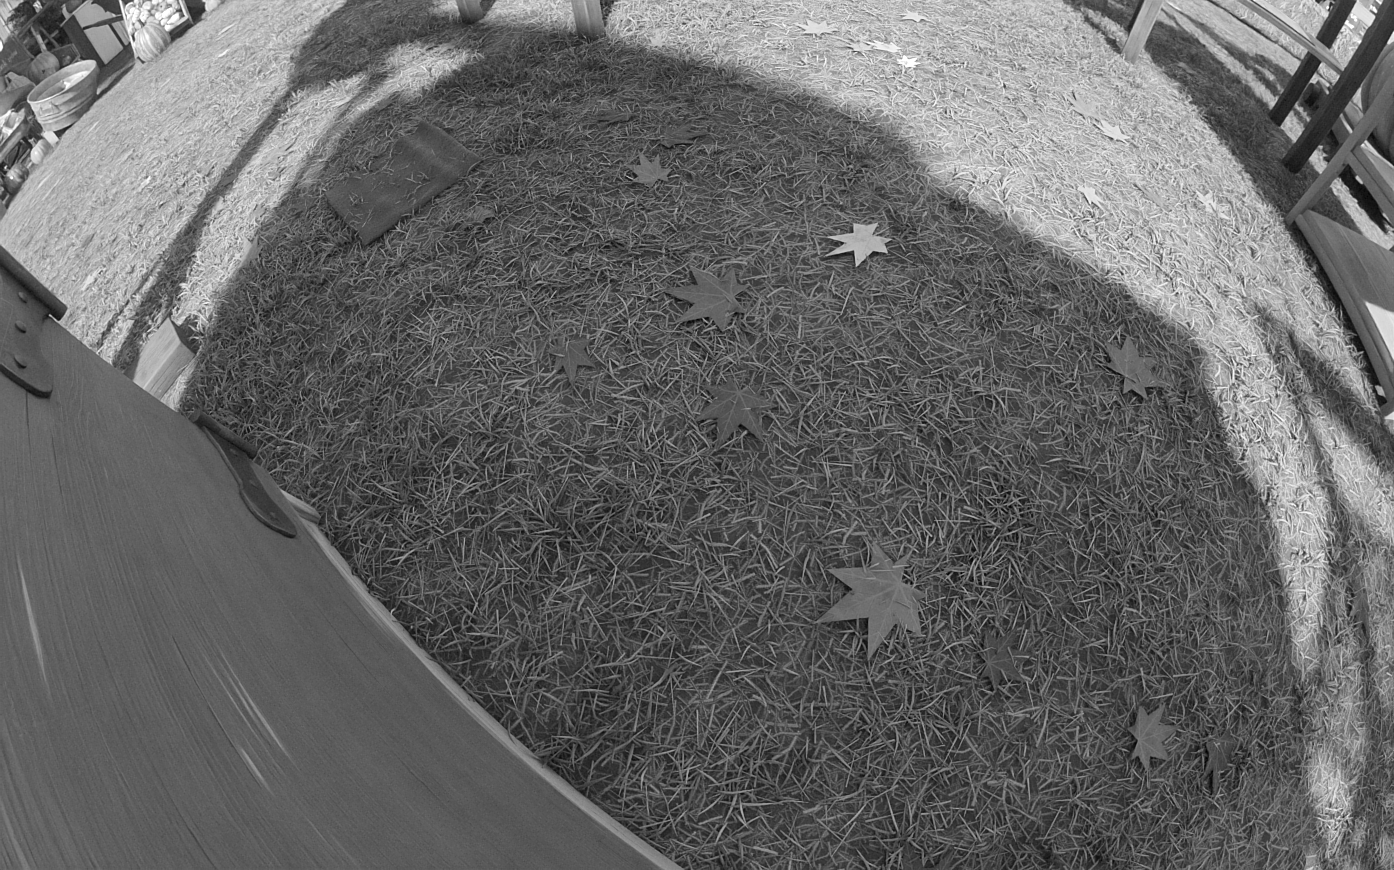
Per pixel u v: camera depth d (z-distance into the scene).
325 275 0.639
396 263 0.637
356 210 0.694
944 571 0.463
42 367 0.140
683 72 0.804
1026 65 0.859
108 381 0.215
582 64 0.850
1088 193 0.687
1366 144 0.759
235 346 0.593
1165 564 0.448
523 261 0.628
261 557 0.259
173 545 0.178
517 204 0.674
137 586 0.133
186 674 0.126
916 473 0.506
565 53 0.849
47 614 0.079
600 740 0.411
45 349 0.155
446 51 0.923
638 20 0.912
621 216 0.655
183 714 0.110
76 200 0.982
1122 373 0.546
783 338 0.572
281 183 0.766
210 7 1.824
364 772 0.171
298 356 0.582
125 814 0.062
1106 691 0.408
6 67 1.320
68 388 0.163
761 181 0.678
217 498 0.264
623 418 0.536
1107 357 0.559
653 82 0.798
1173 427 0.519
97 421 0.177
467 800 0.214
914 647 0.438
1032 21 0.987
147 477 0.196
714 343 0.564
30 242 0.953
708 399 0.543
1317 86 0.976
